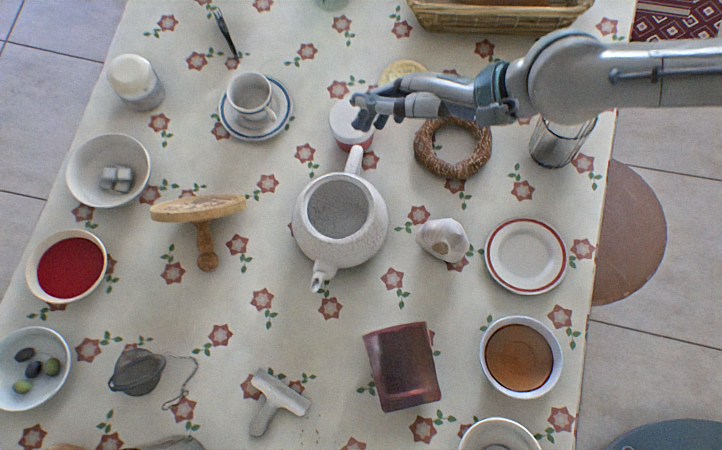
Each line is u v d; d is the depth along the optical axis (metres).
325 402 0.808
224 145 0.929
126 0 1.928
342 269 0.862
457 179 0.896
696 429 1.444
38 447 0.810
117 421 0.814
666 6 1.822
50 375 0.820
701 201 1.654
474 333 0.827
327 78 0.957
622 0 0.973
